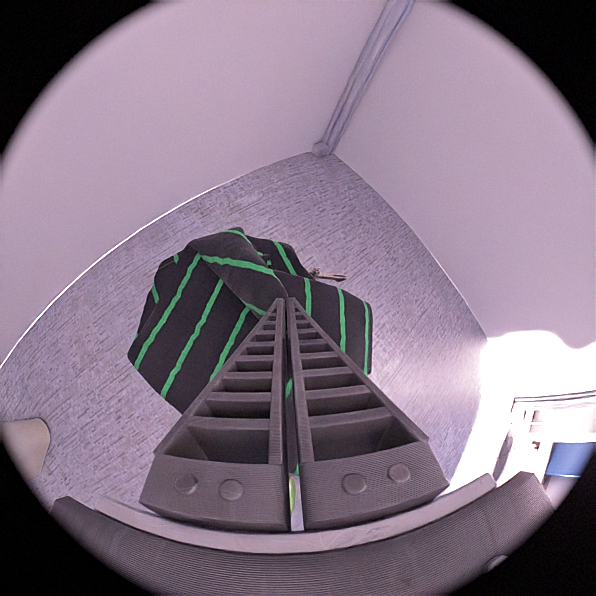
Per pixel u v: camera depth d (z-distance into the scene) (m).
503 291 0.229
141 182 0.150
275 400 0.051
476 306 0.282
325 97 0.203
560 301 0.154
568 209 0.103
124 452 0.128
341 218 0.270
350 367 0.064
